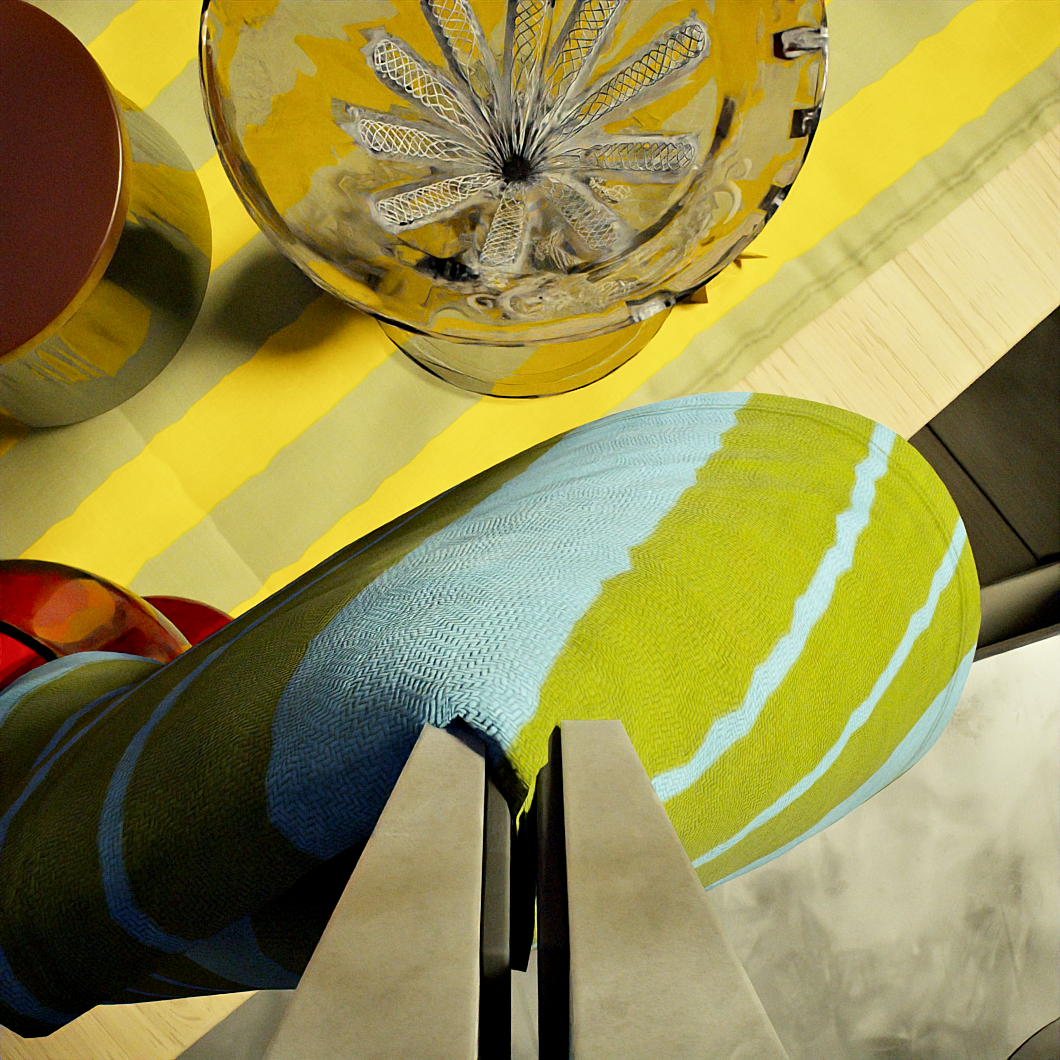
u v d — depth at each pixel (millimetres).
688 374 498
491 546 201
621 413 290
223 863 165
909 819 677
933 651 267
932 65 501
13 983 180
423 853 132
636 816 137
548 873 132
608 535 204
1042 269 499
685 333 498
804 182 500
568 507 218
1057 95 500
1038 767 677
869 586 242
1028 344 1240
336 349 499
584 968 118
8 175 394
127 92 502
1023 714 678
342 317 499
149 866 170
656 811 138
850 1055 673
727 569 209
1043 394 1239
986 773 678
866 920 676
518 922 145
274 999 676
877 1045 674
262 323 499
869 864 677
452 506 255
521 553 195
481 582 183
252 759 165
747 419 269
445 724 151
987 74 500
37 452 498
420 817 137
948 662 278
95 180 394
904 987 674
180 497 498
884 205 499
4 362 400
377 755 155
